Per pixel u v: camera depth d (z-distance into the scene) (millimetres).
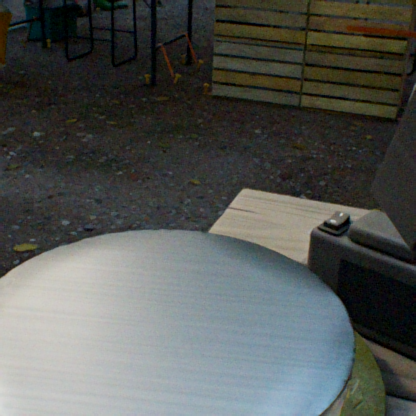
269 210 631
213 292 181
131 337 162
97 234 2227
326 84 3439
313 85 3464
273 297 180
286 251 560
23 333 162
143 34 5217
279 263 197
